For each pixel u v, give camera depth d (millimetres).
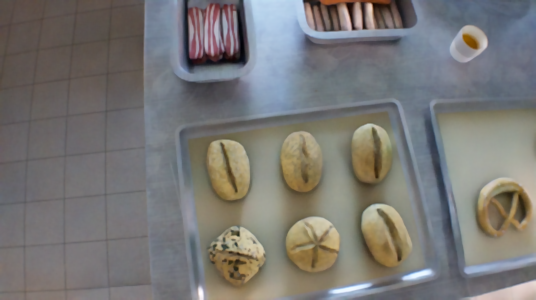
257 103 692
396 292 610
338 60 726
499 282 621
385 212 597
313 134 676
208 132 667
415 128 695
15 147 1544
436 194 661
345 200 646
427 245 626
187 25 721
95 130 1587
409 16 717
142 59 1694
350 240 627
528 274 627
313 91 705
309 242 580
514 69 749
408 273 617
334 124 684
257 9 750
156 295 589
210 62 707
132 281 1423
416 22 691
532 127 708
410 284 596
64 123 1588
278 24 742
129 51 1702
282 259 613
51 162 1536
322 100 700
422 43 750
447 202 642
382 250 582
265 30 737
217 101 689
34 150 1546
